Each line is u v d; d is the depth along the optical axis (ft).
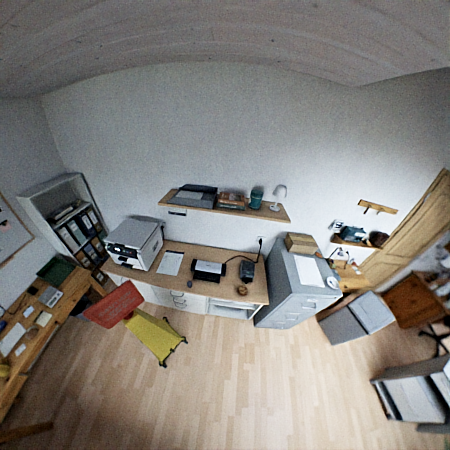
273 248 4.547
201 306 4.466
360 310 3.395
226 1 0.717
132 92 2.417
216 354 4.157
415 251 3.765
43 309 2.523
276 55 1.536
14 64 0.860
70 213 3.714
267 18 0.865
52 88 2.115
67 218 3.582
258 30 1.071
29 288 2.733
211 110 2.574
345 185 3.054
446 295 3.177
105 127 2.933
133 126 2.902
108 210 4.797
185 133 2.931
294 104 2.263
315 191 3.321
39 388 2.198
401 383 2.071
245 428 2.495
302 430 2.326
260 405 2.965
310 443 2.027
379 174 2.665
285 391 3.232
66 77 1.826
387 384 2.417
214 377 3.587
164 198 3.384
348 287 4.100
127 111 2.682
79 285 3.301
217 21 0.990
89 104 2.561
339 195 3.250
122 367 3.432
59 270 3.500
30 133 2.444
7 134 1.908
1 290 2.116
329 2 0.515
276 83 2.091
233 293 3.736
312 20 0.751
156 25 1.016
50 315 2.471
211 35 1.248
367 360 3.602
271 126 2.608
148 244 3.907
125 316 2.157
